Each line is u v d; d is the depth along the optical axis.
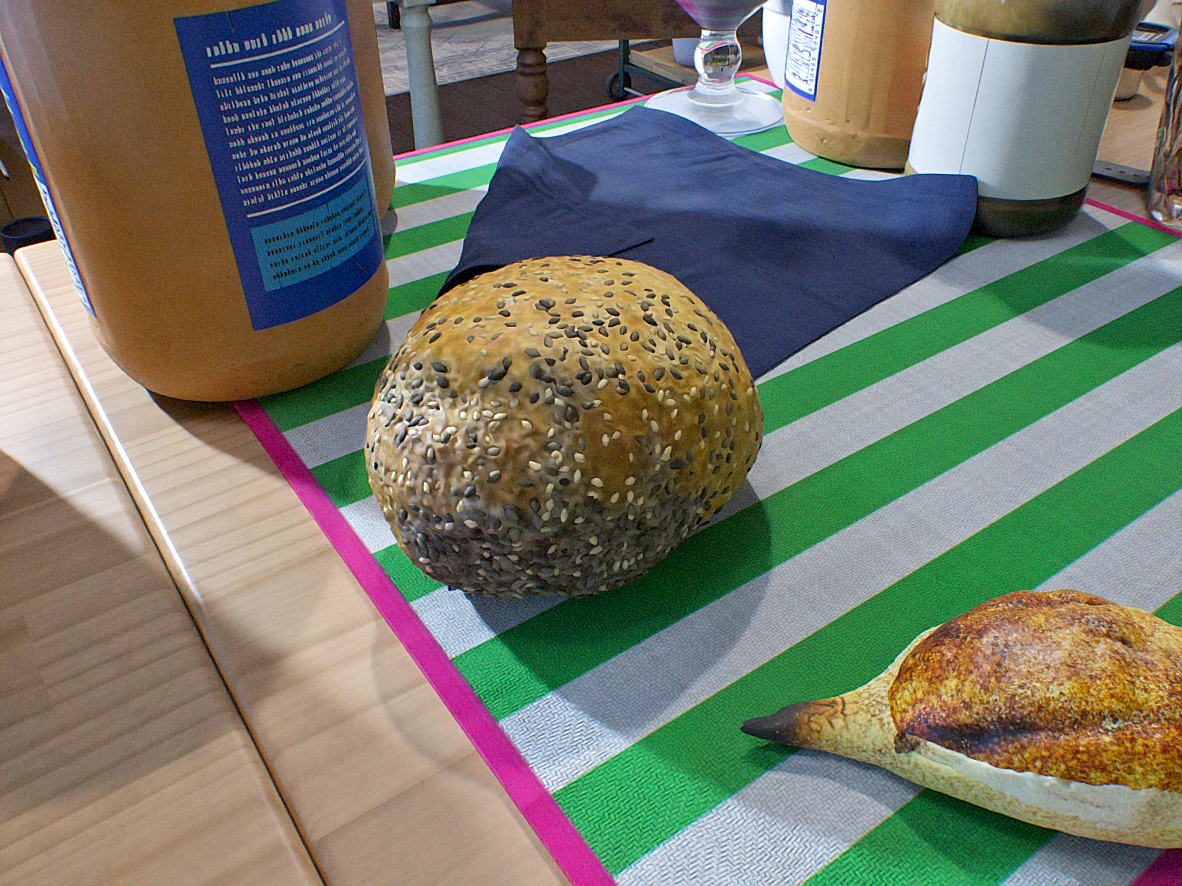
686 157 0.477
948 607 0.242
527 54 1.829
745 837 0.194
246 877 0.191
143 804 0.204
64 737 0.217
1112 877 0.187
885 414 0.307
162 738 0.217
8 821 0.201
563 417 0.214
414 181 0.458
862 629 0.237
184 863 0.193
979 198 0.397
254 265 0.283
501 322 0.226
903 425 0.303
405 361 0.231
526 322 0.226
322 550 0.264
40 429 0.309
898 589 0.247
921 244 0.399
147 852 0.195
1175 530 0.264
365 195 0.310
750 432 0.248
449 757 0.212
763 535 0.263
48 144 0.263
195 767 0.211
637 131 0.505
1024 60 0.362
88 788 0.207
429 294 0.371
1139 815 0.178
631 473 0.217
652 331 0.233
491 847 0.196
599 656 0.230
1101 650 0.189
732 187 0.447
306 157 0.279
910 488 0.279
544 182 0.437
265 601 0.249
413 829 0.199
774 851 0.191
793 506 0.273
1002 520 0.268
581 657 0.230
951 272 0.383
